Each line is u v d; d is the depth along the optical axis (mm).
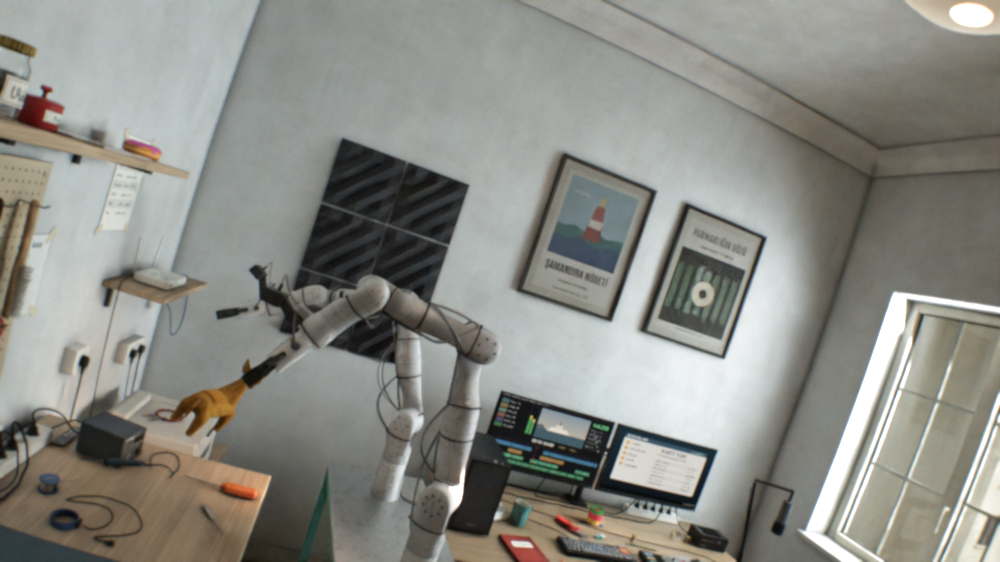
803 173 2999
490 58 2554
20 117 891
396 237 2522
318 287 1910
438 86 2518
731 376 3043
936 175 2689
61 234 1350
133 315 2059
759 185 2944
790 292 3068
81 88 1222
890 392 2775
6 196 1019
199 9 1730
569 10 2580
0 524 1004
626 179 2748
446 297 2640
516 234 2679
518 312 2728
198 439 1905
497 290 2691
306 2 2349
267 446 2535
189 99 1930
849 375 2881
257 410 2507
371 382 2608
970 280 2365
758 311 3034
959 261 2445
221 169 2356
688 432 3024
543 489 2870
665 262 2872
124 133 1526
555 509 2647
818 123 2908
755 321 3037
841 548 2704
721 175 2886
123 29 1314
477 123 2576
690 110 2805
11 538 983
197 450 1899
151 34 1473
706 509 3115
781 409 3149
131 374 2225
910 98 2339
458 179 2587
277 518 2583
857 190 3098
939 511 2317
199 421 1125
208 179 2348
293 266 2470
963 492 2227
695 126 2821
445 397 2696
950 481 2316
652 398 2948
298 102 2394
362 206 2487
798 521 2884
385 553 1603
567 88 2651
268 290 1228
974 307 2380
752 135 2901
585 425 2653
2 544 954
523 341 2751
